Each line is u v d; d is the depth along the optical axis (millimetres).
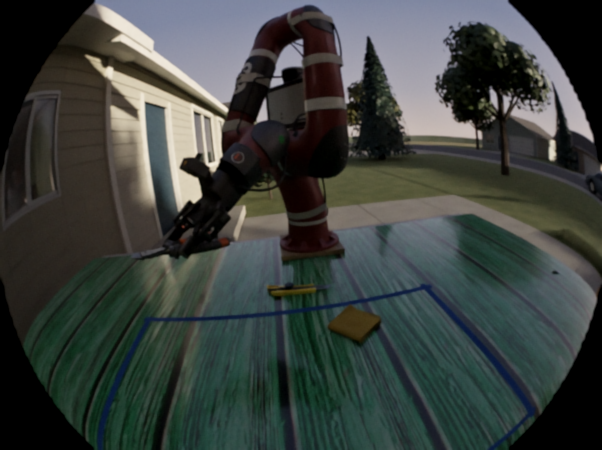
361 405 330
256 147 503
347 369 411
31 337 328
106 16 897
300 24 541
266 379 403
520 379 254
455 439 211
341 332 498
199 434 277
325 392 366
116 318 564
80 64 1205
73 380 293
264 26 618
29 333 338
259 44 624
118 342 470
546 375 207
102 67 1642
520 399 208
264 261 877
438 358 389
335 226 3661
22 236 790
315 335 511
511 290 513
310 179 856
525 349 315
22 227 793
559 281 451
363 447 251
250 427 302
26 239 843
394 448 236
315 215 874
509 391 245
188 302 656
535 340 320
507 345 352
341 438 274
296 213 870
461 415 252
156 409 310
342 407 332
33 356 244
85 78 1391
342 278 724
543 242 2237
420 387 338
